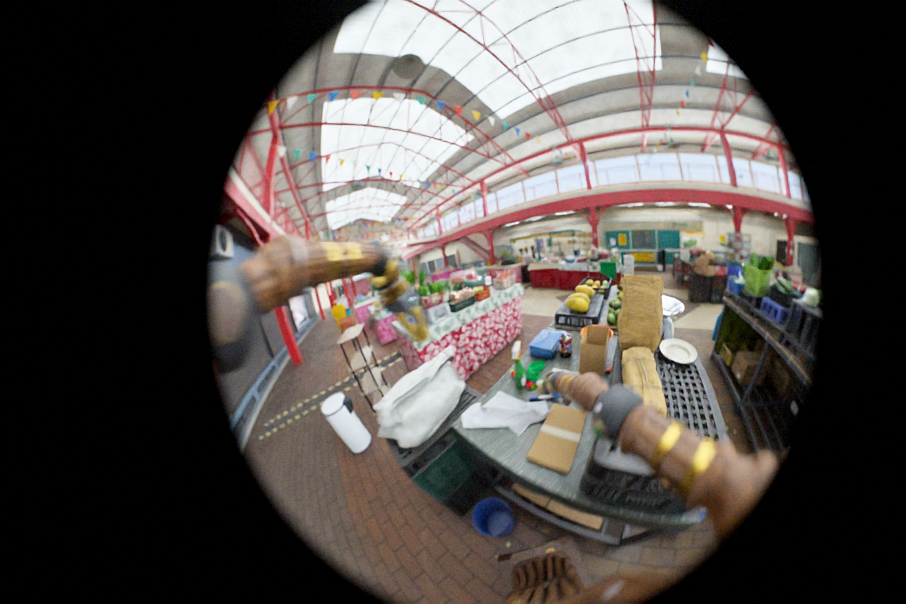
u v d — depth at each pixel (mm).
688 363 414
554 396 726
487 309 2573
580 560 286
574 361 963
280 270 67
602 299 1586
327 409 842
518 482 441
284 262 71
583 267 5189
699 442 79
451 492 635
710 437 169
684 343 491
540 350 1045
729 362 987
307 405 1294
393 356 3016
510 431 597
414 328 395
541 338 1138
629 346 567
